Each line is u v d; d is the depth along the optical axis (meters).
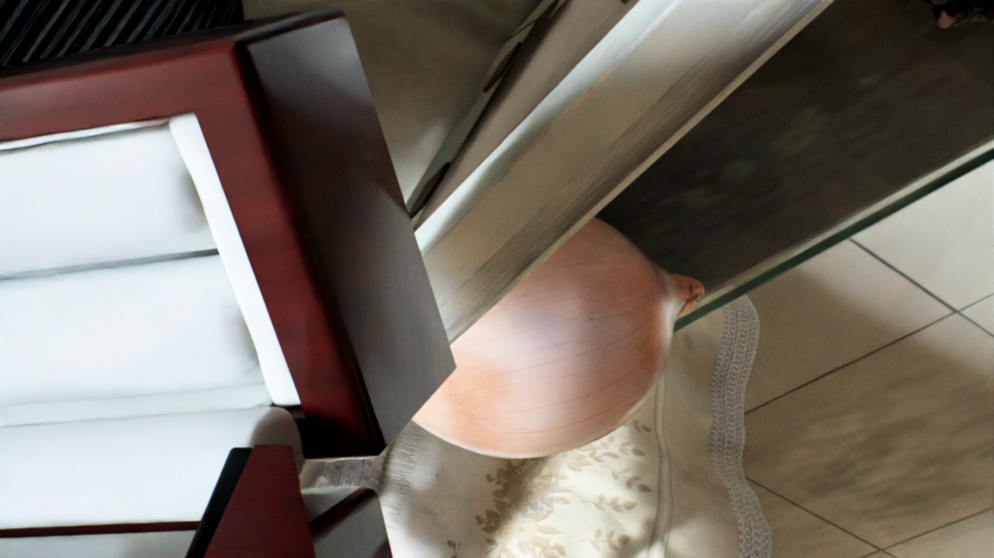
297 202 0.125
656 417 1.202
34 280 0.147
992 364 1.594
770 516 1.873
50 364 0.141
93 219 0.132
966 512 1.845
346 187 0.133
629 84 0.172
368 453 0.133
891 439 1.719
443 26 0.342
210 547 0.094
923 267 1.468
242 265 0.131
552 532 1.092
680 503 1.142
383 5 0.338
